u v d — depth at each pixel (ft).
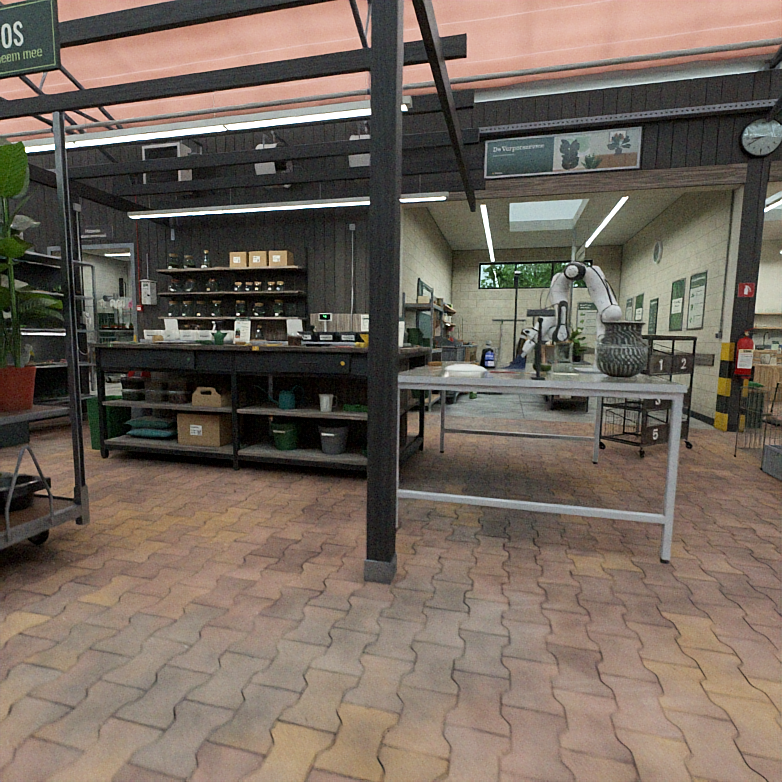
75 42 9.009
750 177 16.249
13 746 3.622
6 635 4.959
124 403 11.881
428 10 7.503
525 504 7.190
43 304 6.807
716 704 4.143
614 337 7.741
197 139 21.324
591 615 5.471
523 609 5.574
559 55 16.522
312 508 8.808
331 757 3.564
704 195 20.126
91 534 7.516
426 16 7.445
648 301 27.570
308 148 14.499
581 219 27.578
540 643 4.949
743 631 5.205
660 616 5.470
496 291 36.986
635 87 16.829
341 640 4.953
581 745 3.701
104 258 42.713
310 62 9.985
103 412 12.104
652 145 16.883
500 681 4.387
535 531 7.879
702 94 16.347
